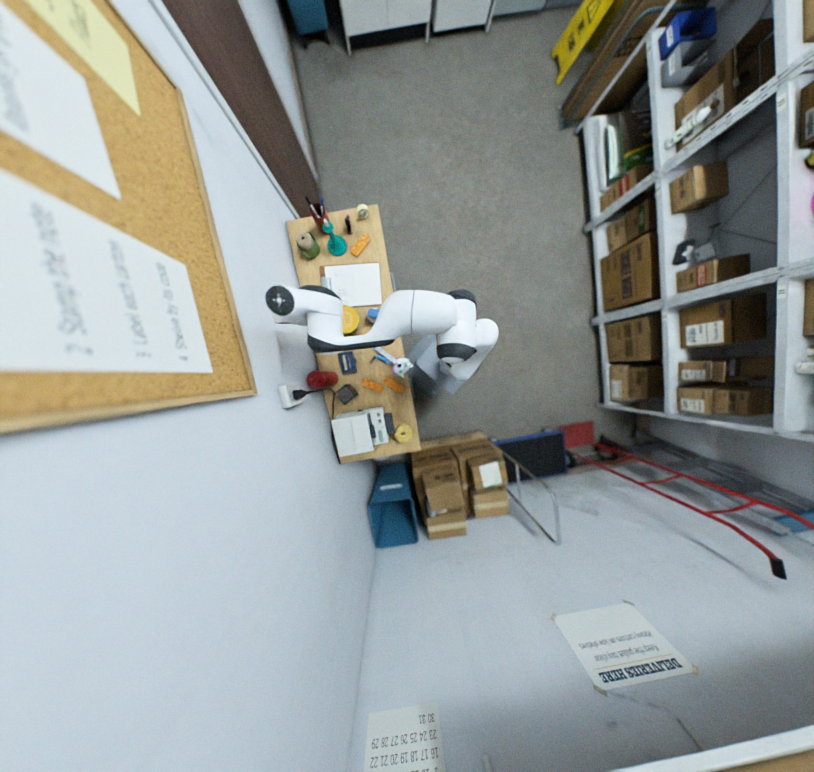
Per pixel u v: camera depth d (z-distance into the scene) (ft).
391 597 3.578
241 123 2.247
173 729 0.845
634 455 5.354
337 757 1.876
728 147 3.748
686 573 3.119
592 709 2.100
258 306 1.989
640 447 5.459
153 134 1.186
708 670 2.190
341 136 5.227
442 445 5.727
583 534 4.102
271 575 1.542
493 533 4.521
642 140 4.381
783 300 2.887
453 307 1.340
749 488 3.966
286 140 3.608
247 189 2.142
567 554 3.768
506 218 5.517
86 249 0.826
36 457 0.656
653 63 3.673
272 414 1.909
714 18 3.357
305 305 1.398
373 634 3.093
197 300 1.300
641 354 4.853
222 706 1.044
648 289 4.467
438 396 6.045
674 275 4.112
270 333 2.109
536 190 5.448
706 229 4.018
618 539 3.863
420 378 5.935
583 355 5.975
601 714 2.059
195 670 0.965
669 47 3.508
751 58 3.113
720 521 3.079
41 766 0.553
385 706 2.375
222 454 1.331
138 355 0.943
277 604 1.544
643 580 3.143
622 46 3.963
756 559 3.107
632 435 6.223
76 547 0.701
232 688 1.111
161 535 0.943
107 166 0.939
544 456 5.727
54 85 0.798
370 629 3.163
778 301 2.928
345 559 2.908
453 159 5.331
